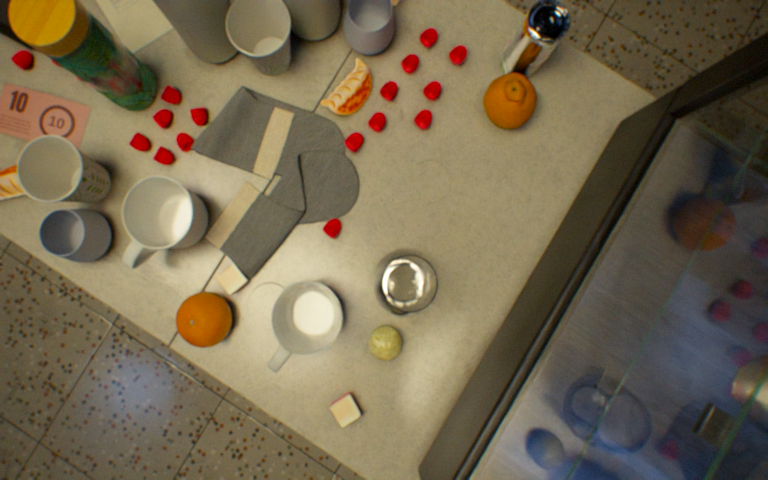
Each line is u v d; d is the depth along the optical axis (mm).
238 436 1707
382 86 790
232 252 772
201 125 793
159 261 789
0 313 1728
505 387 616
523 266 790
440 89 791
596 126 802
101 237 747
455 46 808
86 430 1707
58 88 803
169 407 1712
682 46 1782
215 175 796
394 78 805
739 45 1784
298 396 778
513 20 810
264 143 793
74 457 1703
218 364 781
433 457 717
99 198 781
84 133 799
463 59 793
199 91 803
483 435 609
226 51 767
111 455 1703
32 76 804
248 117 792
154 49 807
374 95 803
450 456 657
